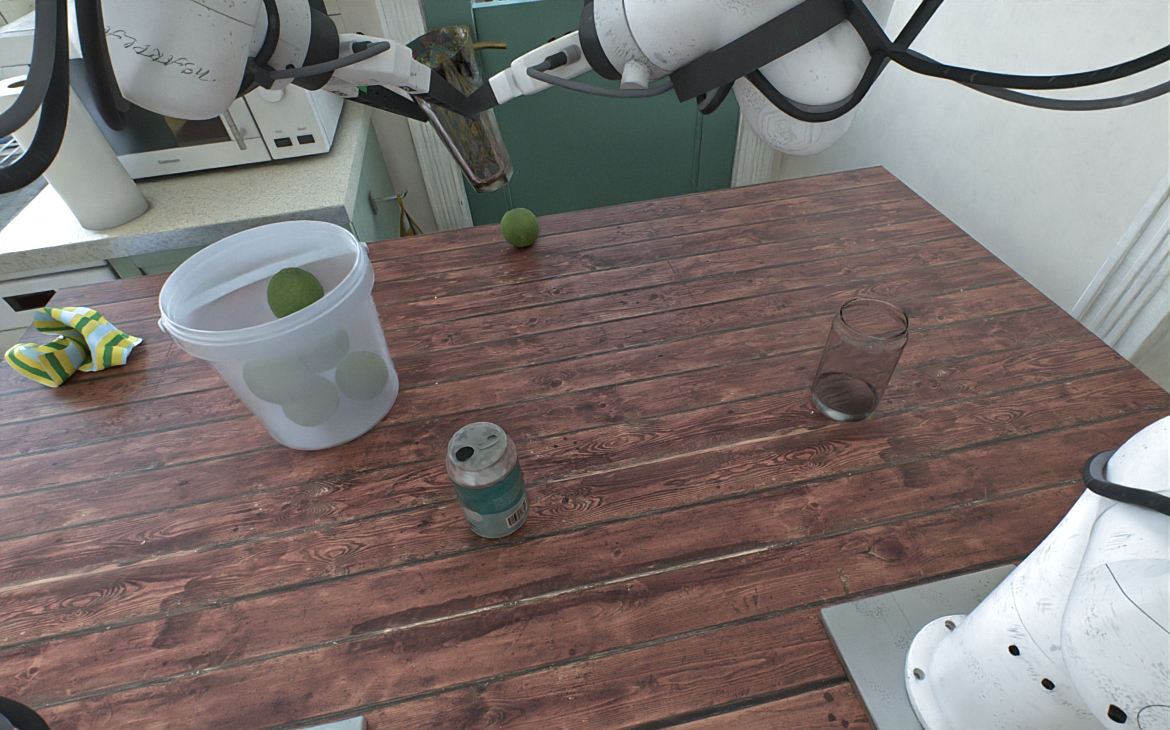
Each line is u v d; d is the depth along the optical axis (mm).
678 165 1829
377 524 609
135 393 771
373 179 1399
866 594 529
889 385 709
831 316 806
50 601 567
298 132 1141
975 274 855
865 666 475
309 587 563
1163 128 802
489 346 800
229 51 302
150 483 663
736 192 1066
